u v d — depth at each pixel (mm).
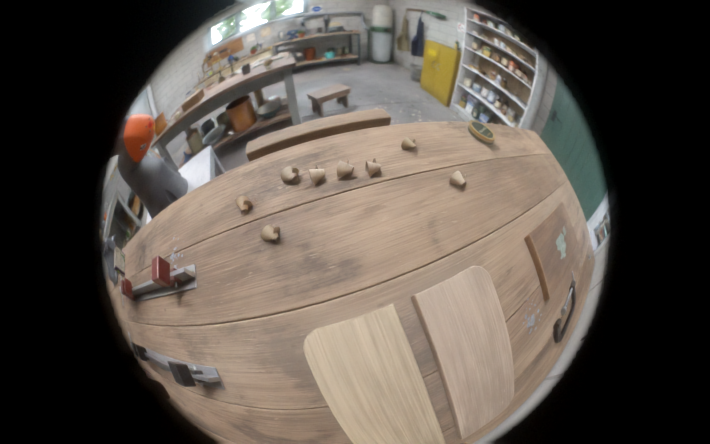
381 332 198
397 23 1989
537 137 477
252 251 262
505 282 234
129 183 230
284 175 302
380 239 270
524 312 205
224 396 146
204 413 98
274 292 237
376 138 364
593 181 363
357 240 270
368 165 303
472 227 277
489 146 377
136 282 206
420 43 1924
